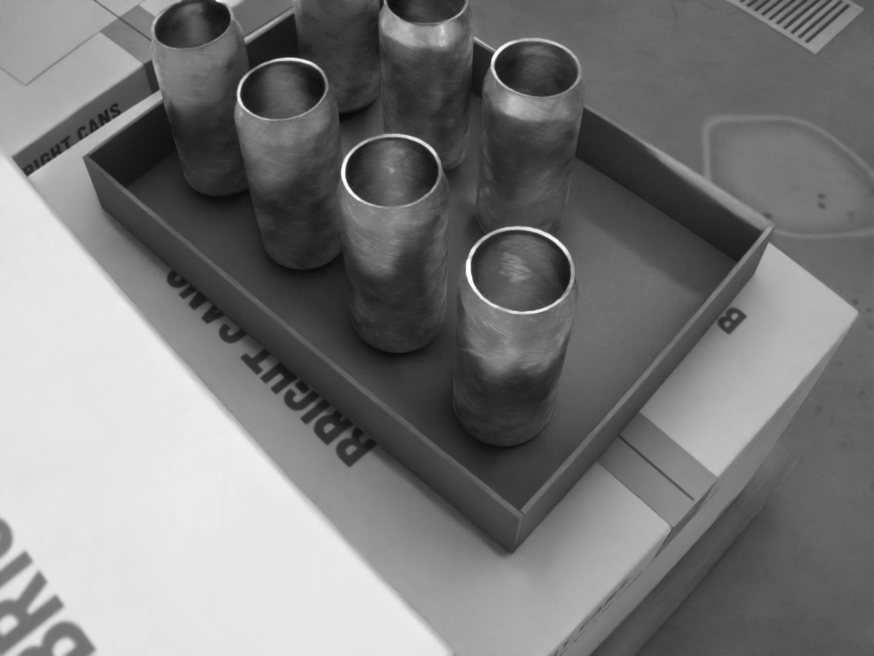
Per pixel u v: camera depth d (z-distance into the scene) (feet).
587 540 1.968
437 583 1.919
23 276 0.992
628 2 5.173
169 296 2.289
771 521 3.549
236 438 0.892
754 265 2.249
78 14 2.874
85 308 0.969
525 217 2.208
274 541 0.839
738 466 2.296
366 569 0.827
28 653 0.775
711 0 5.210
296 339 2.001
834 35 5.069
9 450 0.881
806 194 4.429
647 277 2.308
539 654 1.839
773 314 2.269
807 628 3.315
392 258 1.856
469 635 1.861
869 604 3.355
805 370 2.185
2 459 0.876
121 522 0.845
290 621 0.800
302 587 0.816
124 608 0.802
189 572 0.821
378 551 1.955
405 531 1.979
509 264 1.851
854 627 3.309
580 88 1.973
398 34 2.070
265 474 0.873
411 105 2.226
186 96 2.096
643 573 2.227
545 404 1.932
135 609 0.801
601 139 2.396
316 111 1.910
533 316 1.650
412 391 2.140
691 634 3.318
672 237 2.374
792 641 3.291
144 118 2.355
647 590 2.815
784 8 5.196
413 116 2.254
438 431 2.088
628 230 2.384
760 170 4.505
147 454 0.882
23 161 2.593
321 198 2.087
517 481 2.026
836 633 3.300
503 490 2.015
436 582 1.920
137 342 0.948
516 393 1.835
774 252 2.370
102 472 0.871
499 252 1.813
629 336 2.218
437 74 2.139
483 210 2.273
